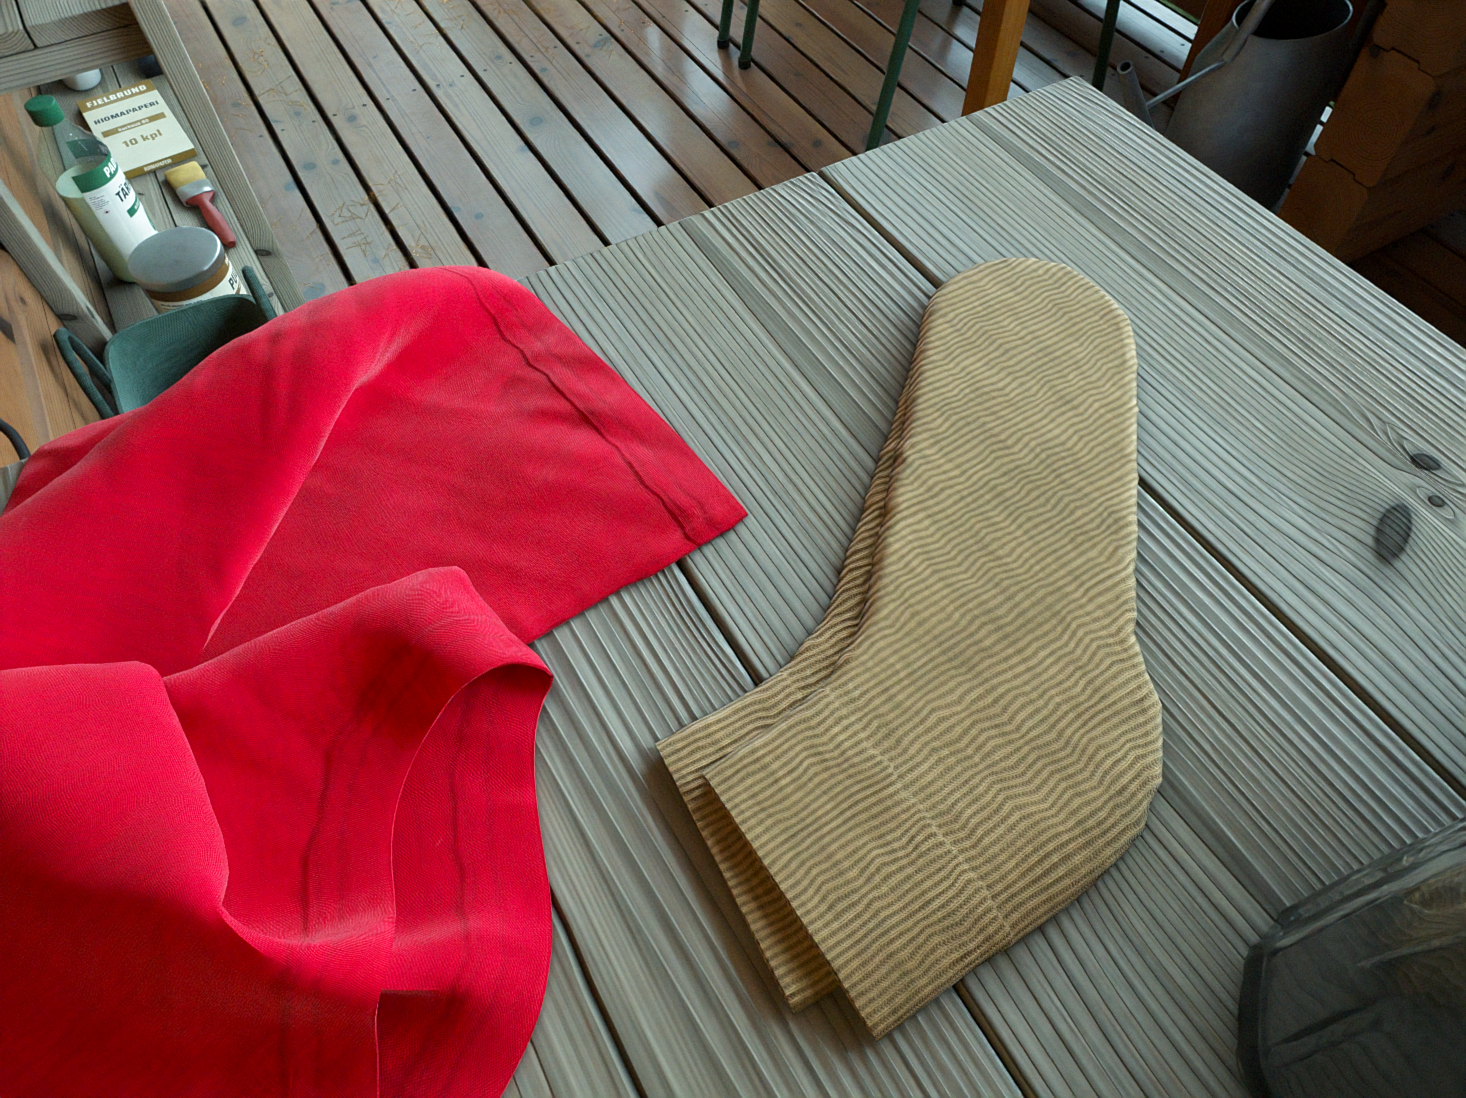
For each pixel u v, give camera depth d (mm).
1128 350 324
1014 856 230
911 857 230
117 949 203
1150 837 240
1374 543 289
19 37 900
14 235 979
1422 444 310
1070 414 308
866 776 241
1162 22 1993
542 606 276
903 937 220
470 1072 210
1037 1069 211
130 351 1108
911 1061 212
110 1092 207
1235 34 1401
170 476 277
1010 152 399
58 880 203
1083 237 368
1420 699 260
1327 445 310
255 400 285
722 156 1739
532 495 298
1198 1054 213
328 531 290
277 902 228
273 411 285
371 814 239
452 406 319
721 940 227
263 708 248
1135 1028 216
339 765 246
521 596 277
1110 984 221
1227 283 353
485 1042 212
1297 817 242
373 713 252
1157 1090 209
